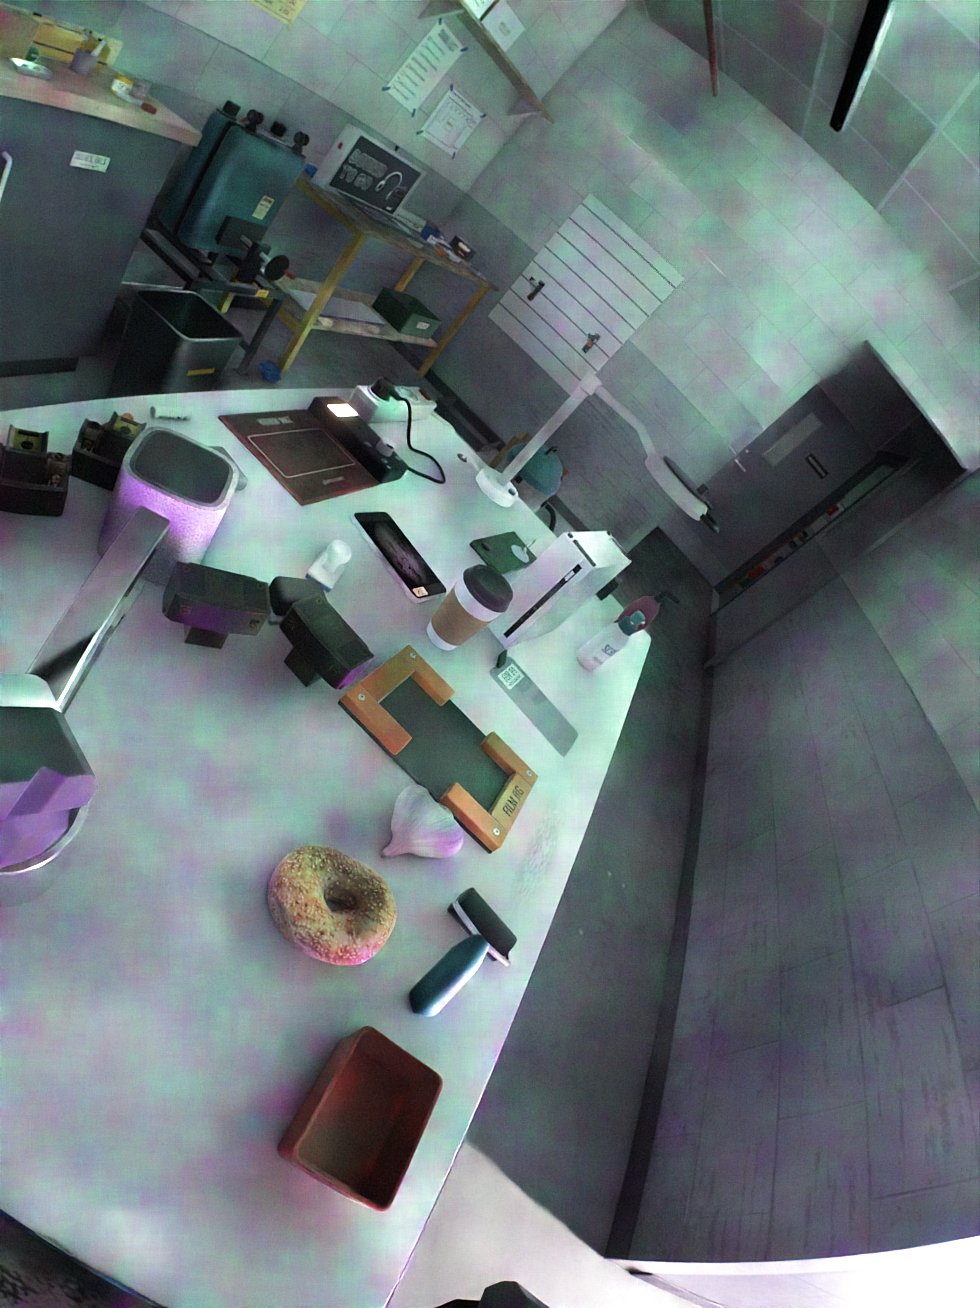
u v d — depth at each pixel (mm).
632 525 3746
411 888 464
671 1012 1660
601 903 1845
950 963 1071
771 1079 1201
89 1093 237
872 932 1326
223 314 2488
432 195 2954
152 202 1262
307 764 469
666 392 3310
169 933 321
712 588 5775
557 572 716
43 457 380
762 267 2804
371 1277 258
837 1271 761
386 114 2161
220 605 426
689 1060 1450
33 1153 199
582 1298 957
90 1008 264
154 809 360
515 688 744
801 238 2655
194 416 627
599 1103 1351
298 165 1698
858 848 1609
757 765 2485
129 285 1985
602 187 2888
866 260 2578
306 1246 251
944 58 1099
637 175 2793
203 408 647
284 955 362
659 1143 1271
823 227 2583
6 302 1147
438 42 1920
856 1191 817
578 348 3356
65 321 1362
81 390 1584
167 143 1132
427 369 3706
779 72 1950
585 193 2934
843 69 1575
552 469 2897
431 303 3546
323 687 530
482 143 2803
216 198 1578
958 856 1276
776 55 1832
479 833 535
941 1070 893
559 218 3051
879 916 1348
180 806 375
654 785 2546
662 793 2552
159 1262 201
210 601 422
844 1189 838
